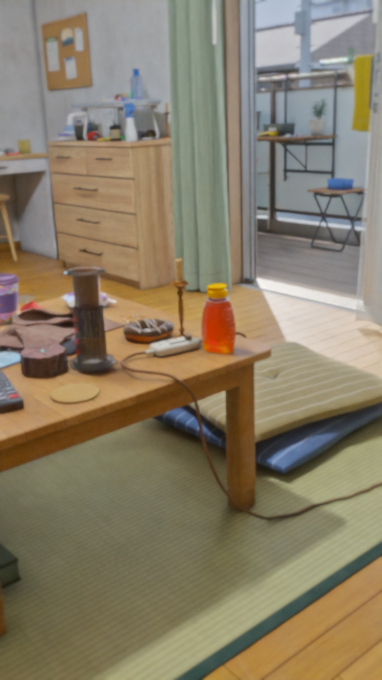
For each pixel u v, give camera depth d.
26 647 1.191
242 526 1.518
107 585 1.342
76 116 4.032
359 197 4.657
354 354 2.576
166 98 3.772
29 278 4.041
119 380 1.312
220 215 3.449
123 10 3.894
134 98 3.590
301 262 4.199
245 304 3.313
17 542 1.490
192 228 3.468
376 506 1.575
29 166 4.319
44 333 1.549
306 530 1.495
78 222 3.994
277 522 1.528
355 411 1.940
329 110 4.689
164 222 3.664
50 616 1.263
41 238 4.682
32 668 1.144
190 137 3.327
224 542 1.463
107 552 1.444
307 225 5.043
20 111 4.766
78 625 1.238
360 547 1.430
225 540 1.470
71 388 1.268
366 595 1.293
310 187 4.976
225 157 3.313
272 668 1.130
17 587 1.346
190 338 1.458
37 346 1.397
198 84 3.204
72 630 1.227
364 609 1.256
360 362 2.492
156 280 3.718
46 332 1.561
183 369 1.357
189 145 3.337
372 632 1.200
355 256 4.314
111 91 4.169
